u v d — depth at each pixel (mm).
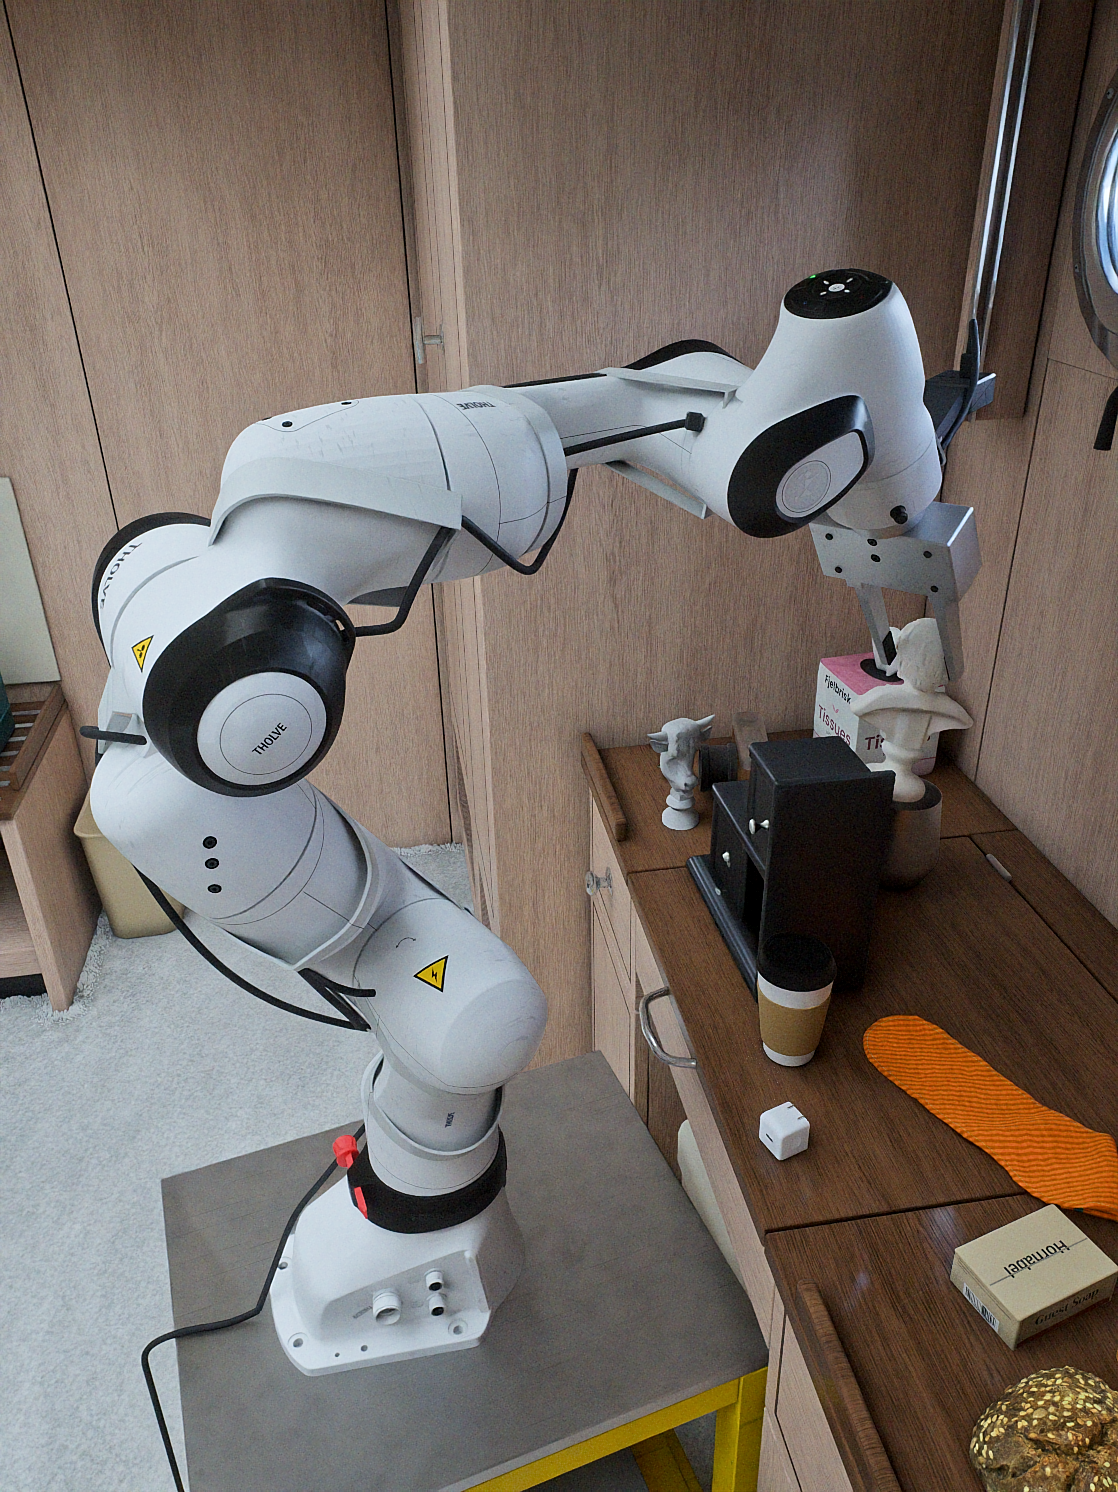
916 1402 737
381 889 794
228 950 2390
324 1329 964
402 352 2205
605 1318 995
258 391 2195
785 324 761
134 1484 1453
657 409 825
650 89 1180
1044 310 1192
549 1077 1247
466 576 698
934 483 850
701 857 1250
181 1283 1034
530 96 1165
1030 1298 764
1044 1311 762
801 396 754
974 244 1158
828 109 1217
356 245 2108
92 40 1907
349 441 624
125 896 2374
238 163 2019
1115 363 1076
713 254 1263
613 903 1438
